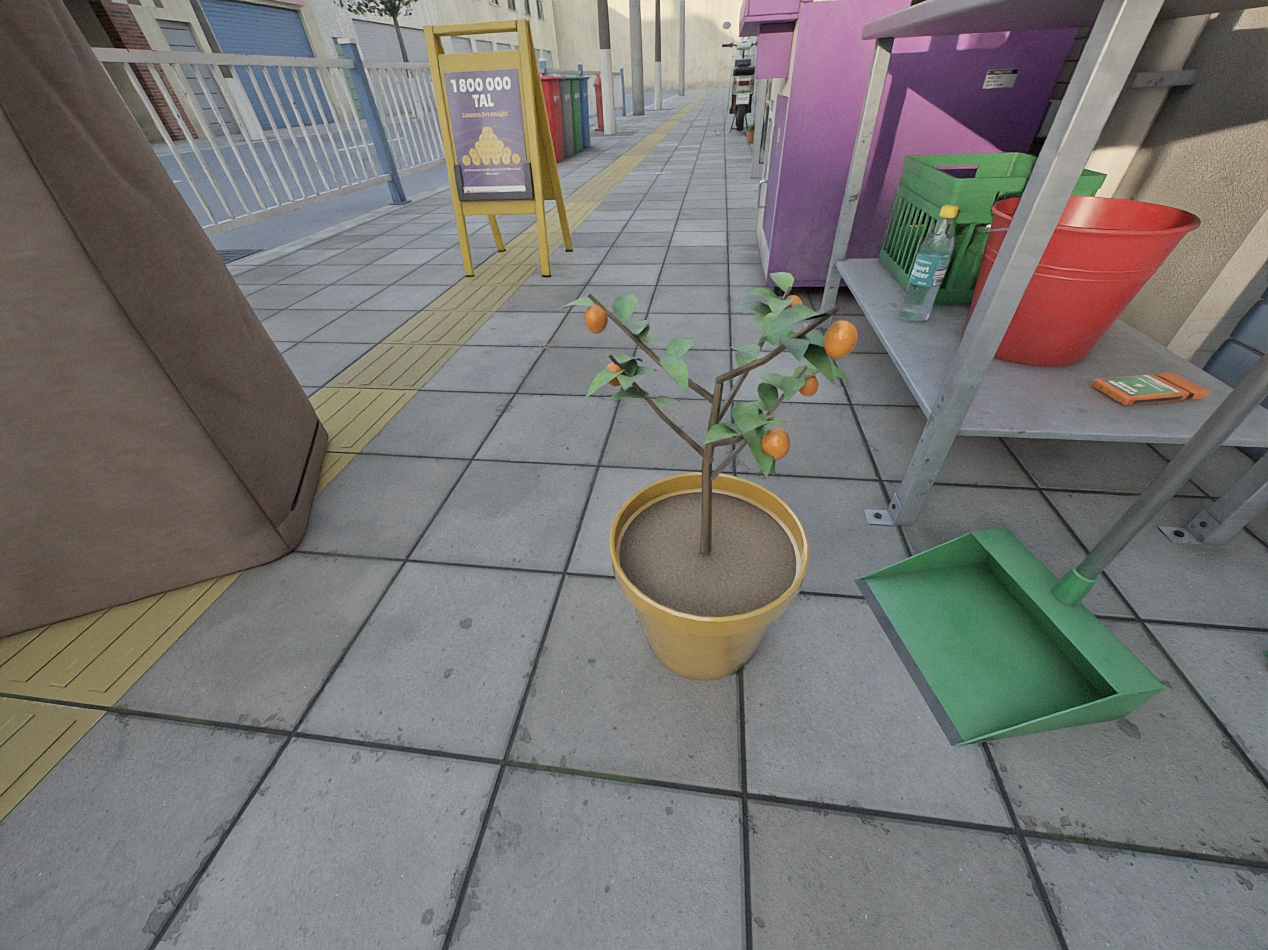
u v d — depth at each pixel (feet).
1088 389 2.660
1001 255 1.938
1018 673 2.138
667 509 2.212
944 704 2.047
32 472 2.114
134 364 2.092
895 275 4.143
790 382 1.625
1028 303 2.692
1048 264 2.531
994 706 2.033
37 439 2.066
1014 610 2.384
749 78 20.887
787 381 1.624
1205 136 3.281
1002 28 3.284
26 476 2.112
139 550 2.467
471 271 6.962
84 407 2.080
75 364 2.004
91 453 2.168
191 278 2.408
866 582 2.550
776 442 1.124
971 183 3.162
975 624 2.334
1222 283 3.174
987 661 2.187
